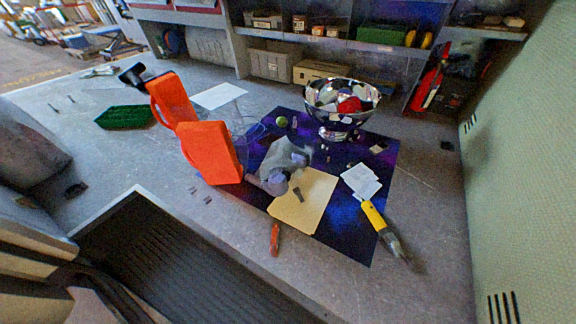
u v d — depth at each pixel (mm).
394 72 1333
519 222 473
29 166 782
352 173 835
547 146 478
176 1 1332
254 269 570
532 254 412
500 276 466
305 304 509
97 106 1285
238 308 647
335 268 572
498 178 606
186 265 741
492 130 740
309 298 519
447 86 1055
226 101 1308
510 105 689
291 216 690
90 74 1651
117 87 1496
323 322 506
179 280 707
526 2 854
